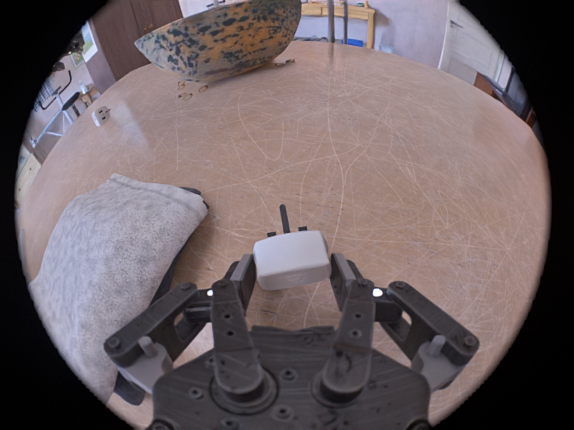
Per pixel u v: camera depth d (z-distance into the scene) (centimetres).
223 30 23.2
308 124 23.9
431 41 172.7
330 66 34.8
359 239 15.5
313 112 25.3
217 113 27.8
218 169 21.2
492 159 18.6
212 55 26.4
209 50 25.4
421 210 16.1
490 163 18.2
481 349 7.8
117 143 29.1
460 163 18.6
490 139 20.9
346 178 18.8
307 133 22.9
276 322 12.8
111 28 69.2
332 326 6.6
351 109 25.2
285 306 13.3
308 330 6.5
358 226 16.1
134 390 7.6
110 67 92.1
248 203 18.4
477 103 27.7
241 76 35.4
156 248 11.8
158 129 28.3
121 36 83.5
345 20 63.9
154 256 11.6
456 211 15.5
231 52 27.4
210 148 23.3
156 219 12.8
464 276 12.1
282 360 5.1
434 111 24.7
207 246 16.4
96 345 6.5
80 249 10.3
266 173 20.1
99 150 29.6
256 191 19.0
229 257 15.7
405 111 24.6
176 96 35.0
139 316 6.1
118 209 12.7
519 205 14.0
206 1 227.5
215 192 19.5
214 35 23.4
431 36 165.6
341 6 153.6
